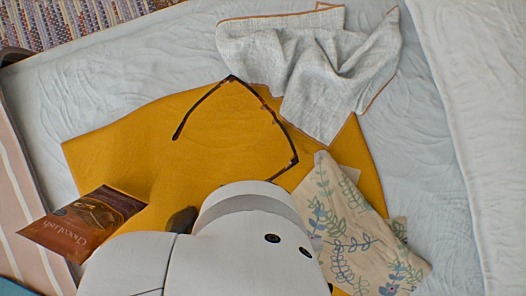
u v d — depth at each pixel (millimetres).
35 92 498
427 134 497
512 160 383
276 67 449
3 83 505
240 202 204
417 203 510
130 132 497
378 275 518
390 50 432
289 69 471
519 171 387
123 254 145
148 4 959
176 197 511
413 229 516
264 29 444
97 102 499
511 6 349
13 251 513
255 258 153
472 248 522
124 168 505
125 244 151
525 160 376
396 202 511
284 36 479
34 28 975
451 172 505
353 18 477
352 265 514
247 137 497
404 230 513
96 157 503
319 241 217
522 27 349
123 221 430
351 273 520
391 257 500
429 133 497
